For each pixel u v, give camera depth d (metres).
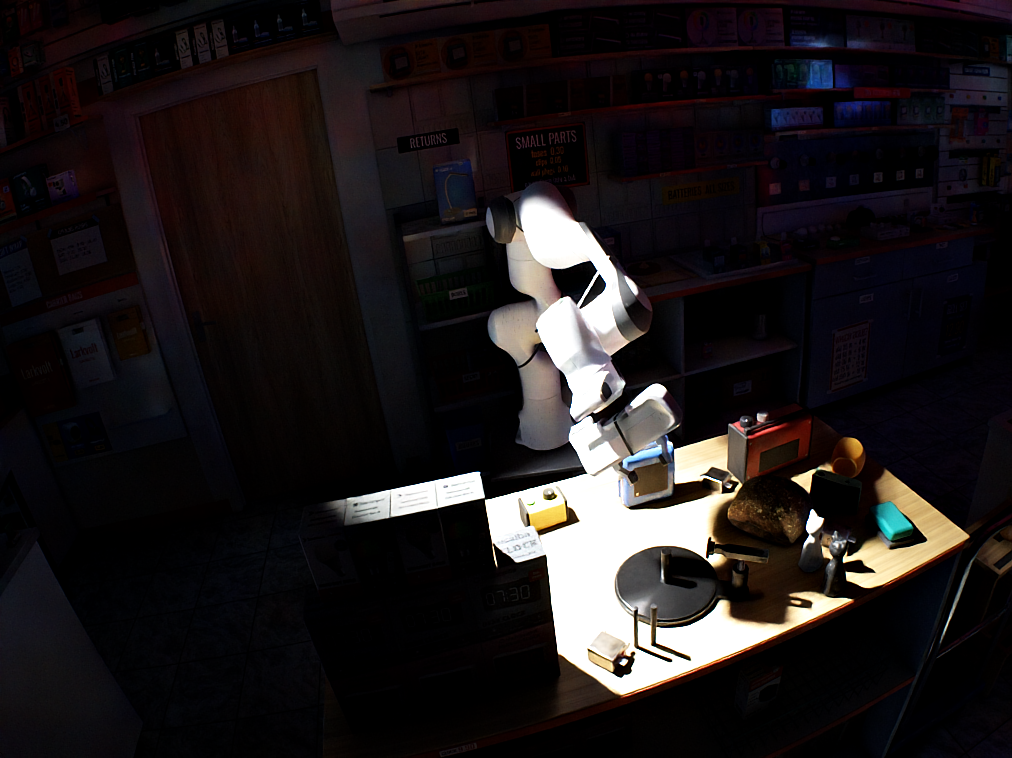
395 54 2.397
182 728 1.884
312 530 0.747
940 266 2.987
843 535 1.045
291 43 2.301
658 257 3.176
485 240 2.920
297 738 1.846
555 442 1.680
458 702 0.891
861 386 3.135
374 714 0.859
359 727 0.862
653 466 1.250
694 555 1.106
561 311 1.000
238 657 2.205
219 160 2.608
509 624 0.856
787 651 1.314
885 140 3.213
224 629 2.354
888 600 1.243
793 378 3.077
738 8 2.598
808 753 1.331
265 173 2.682
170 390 2.834
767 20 2.643
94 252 2.517
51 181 2.193
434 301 2.909
